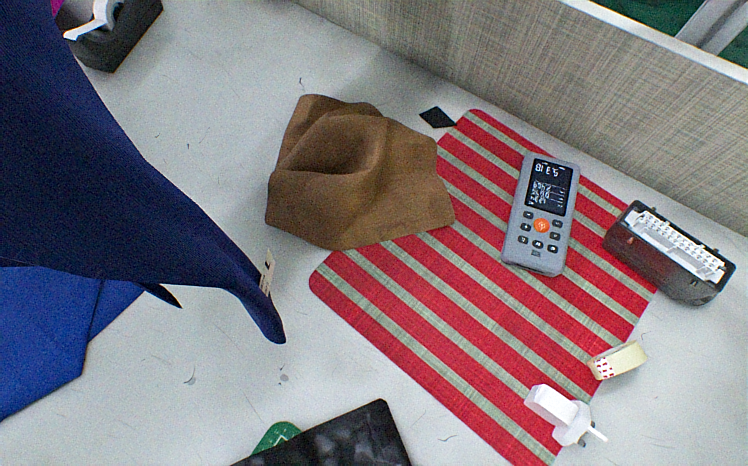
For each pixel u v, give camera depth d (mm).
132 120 593
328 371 467
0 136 128
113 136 171
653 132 497
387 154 534
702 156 484
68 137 146
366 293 500
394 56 644
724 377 469
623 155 547
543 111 568
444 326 486
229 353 473
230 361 469
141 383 459
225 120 594
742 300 504
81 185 151
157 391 456
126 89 614
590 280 509
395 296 499
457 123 595
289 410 451
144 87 616
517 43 510
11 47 135
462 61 582
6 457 430
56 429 441
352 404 454
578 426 407
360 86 621
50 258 137
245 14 675
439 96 615
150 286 274
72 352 466
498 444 439
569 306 497
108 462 429
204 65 633
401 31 603
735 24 407
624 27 427
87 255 147
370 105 593
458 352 475
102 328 480
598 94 500
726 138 452
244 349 474
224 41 652
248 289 225
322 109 589
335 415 449
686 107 451
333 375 465
